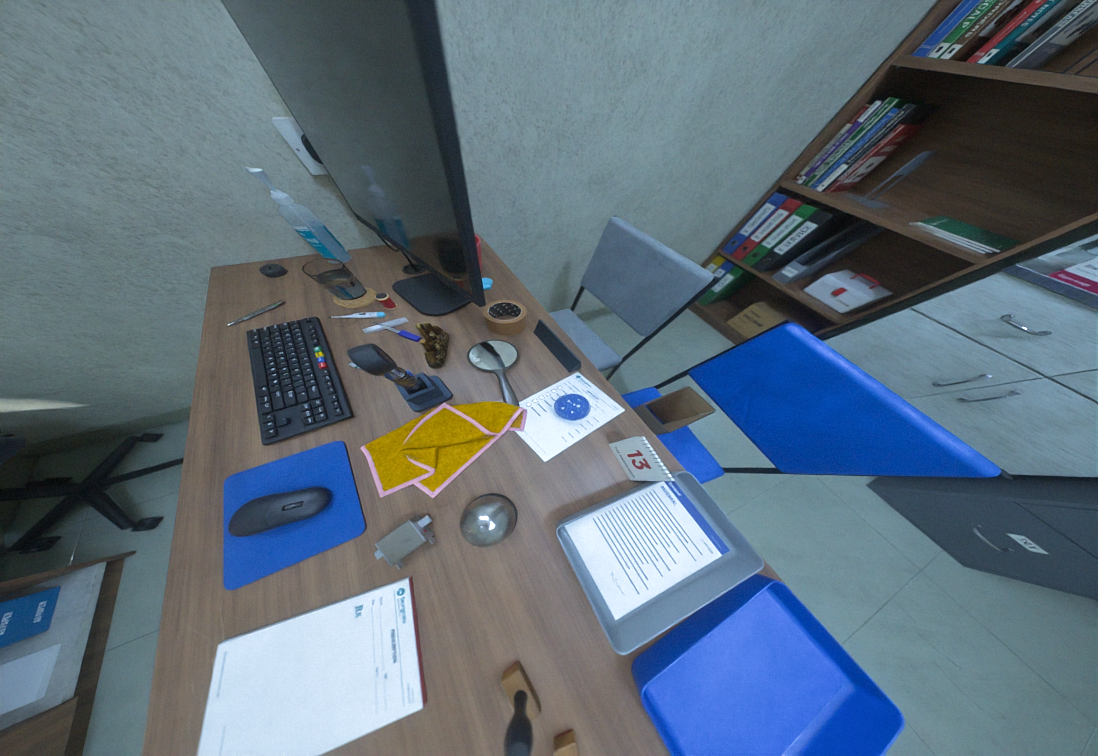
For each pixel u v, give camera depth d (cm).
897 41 67.3
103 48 31.9
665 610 27.6
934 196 86.2
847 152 86.0
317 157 45.0
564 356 46.4
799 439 48.1
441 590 28.8
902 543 97.8
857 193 96.9
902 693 74.9
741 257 126.2
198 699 23.3
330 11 18.2
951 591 90.1
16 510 85.3
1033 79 57.2
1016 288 65.1
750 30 53.8
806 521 100.0
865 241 102.7
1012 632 84.7
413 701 23.7
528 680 25.0
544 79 49.3
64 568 68.8
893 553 95.7
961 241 76.1
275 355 43.2
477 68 44.8
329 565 29.4
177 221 49.2
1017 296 65.5
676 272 55.8
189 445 35.7
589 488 36.0
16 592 69.4
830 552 94.4
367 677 24.3
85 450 97.0
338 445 36.7
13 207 40.7
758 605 29.8
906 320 83.5
